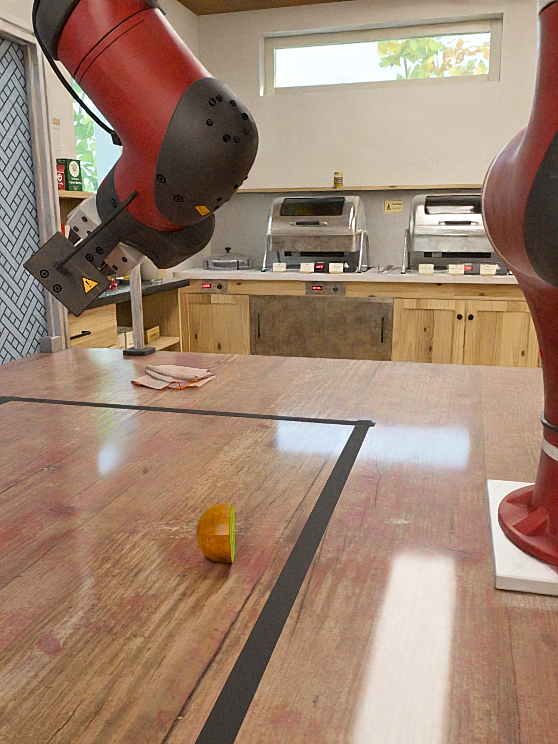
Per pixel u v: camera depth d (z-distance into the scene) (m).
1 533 0.692
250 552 0.648
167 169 0.504
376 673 0.473
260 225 4.818
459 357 3.995
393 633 0.519
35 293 1.630
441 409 1.129
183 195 0.523
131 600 0.568
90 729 0.423
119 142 0.566
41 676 0.473
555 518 0.619
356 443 0.961
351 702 0.445
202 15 4.608
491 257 4.432
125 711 0.438
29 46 1.534
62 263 0.556
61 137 3.188
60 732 0.420
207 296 4.354
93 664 0.485
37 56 1.527
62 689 0.459
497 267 3.866
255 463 0.886
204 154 0.492
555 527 0.619
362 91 4.433
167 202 0.535
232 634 0.520
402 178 4.487
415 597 0.568
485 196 0.535
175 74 0.486
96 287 0.612
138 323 1.603
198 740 0.413
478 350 3.963
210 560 0.634
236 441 0.975
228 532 0.603
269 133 4.664
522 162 0.422
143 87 0.482
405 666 0.481
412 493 0.784
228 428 1.036
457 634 0.517
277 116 4.622
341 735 0.416
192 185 0.511
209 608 0.555
